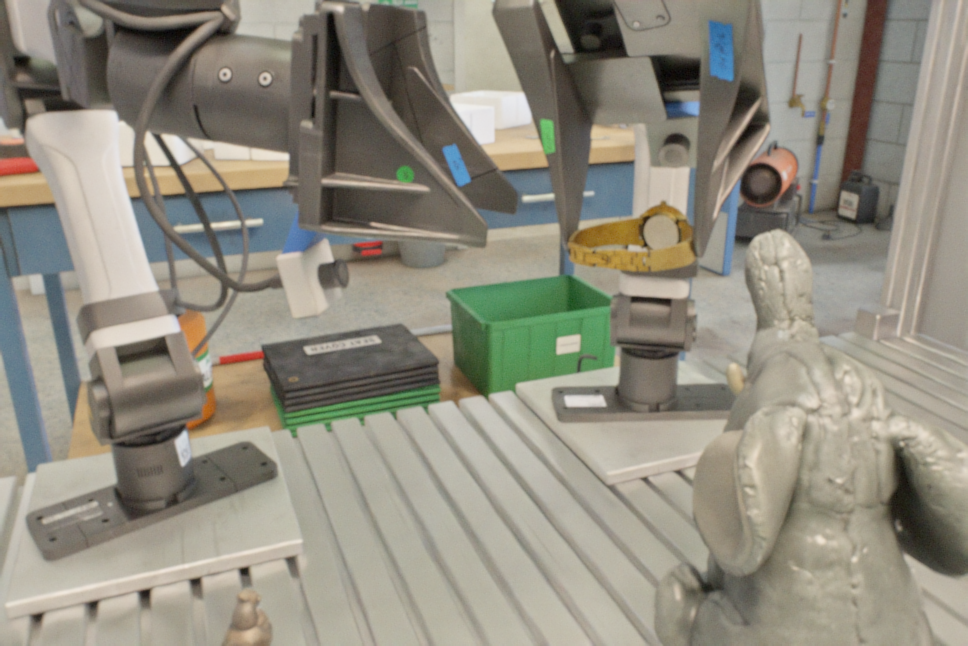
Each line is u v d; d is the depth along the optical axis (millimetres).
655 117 424
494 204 454
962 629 580
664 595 543
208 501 709
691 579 549
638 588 623
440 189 377
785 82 4737
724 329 3195
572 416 846
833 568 447
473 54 6959
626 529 695
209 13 402
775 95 4742
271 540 660
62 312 2119
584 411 851
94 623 607
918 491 453
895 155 4765
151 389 635
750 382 529
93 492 710
